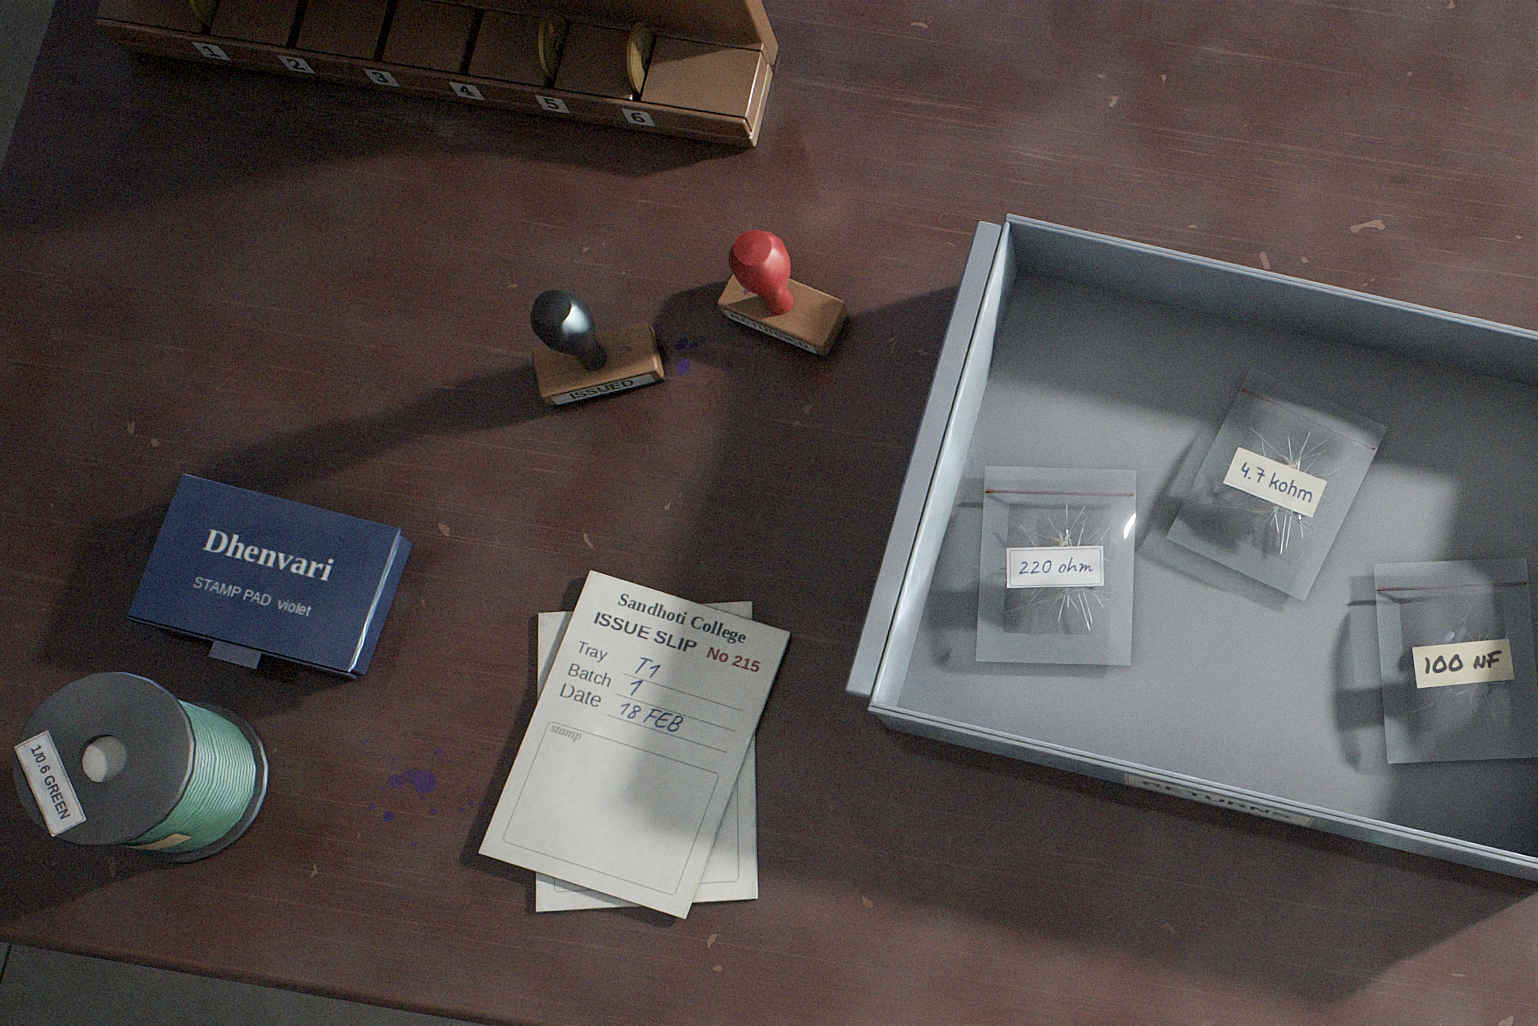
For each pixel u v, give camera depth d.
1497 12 0.819
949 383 0.729
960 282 0.740
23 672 0.754
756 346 0.785
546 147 0.803
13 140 0.803
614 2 0.774
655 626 0.755
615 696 0.749
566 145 0.804
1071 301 0.785
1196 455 0.771
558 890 0.735
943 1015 0.727
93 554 0.765
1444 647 0.737
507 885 0.737
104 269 0.791
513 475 0.772
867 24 0.816
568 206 0.798
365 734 0.749
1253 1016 0.728
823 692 0.754
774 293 0.742
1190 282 0.758
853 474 0.773
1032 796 0.745
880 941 0.733
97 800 0.681
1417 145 0.805
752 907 0.736
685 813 0.739
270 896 0.736
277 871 0.738
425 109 0.807
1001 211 0.798
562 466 0.773
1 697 0.752
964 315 0.735
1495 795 0.742
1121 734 0.747
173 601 0.741
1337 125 0.807
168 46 0.798
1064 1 0.819
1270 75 0.812
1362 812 0.741
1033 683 0.751
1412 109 0.809
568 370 0.765
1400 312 0.738
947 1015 0.727
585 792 0.741
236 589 0.742
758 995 0.729
